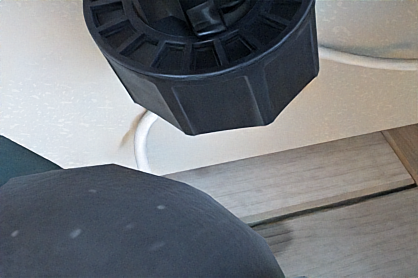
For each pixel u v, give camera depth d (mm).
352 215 434
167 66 235
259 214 424
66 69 313
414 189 456
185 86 237
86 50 307
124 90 340
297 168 448
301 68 258
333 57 362
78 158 374
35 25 285
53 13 283
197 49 235
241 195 429
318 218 429
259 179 438
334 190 443
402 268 418
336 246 419
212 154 419
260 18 236
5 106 320
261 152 437
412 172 458
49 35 292
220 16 235
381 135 476
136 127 360
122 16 243
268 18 233
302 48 248
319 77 389
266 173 442
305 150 458
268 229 418
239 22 234
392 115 456
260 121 263
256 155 438
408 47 395
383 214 439
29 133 342
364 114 442
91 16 245
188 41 234
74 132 354
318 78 390
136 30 242
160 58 235
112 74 327
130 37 239
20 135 341
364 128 458
